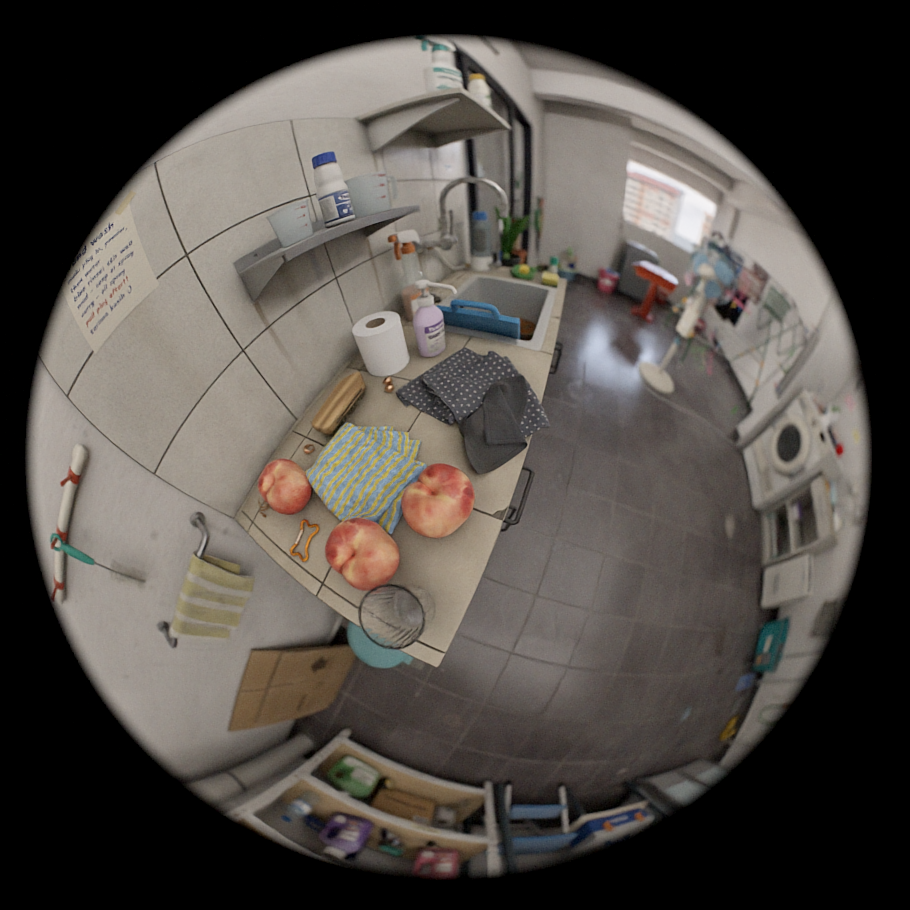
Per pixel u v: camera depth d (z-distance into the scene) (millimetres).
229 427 303
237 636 352
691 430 1310
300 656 549
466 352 484
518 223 696
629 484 1176
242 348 278
